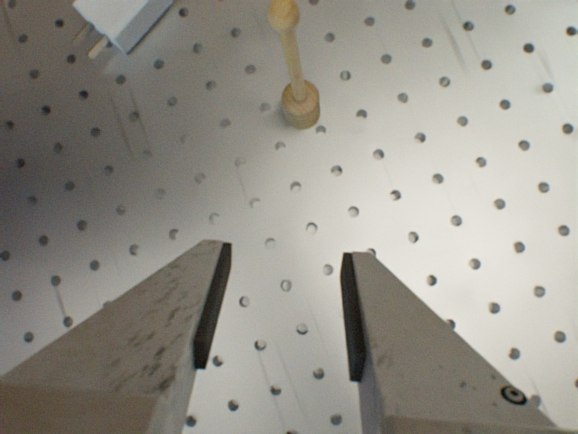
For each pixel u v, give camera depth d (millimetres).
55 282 285
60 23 303
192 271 94
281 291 267
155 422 58
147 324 78
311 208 271
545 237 257
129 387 65
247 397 262
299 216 271
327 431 256
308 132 276
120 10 271
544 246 257
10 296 281
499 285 257
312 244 268
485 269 258
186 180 279
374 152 277
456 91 271
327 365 260
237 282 270
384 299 90
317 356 261
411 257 263
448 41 275
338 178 271
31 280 281
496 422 64
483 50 272
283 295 267
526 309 254
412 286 261
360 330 84
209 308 87
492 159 265
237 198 275
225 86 284
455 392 68
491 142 266
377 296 90
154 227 278
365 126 273
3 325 280
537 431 60
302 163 274
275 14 169
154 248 277
